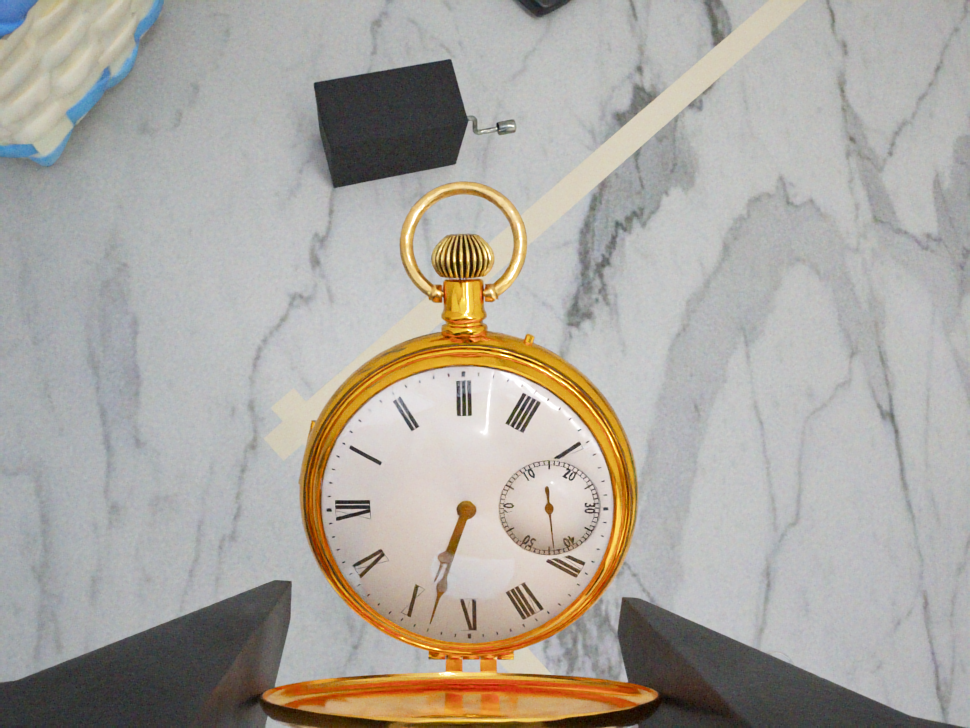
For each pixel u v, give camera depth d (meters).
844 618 0.383
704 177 0.407
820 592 0.383
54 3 0.276
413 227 0.112
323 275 0.371
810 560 0.385
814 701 0.077
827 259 0.410
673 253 0.398
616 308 0.390
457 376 0.108
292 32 0.387
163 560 0.343
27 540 0.336
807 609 0.381
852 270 0.411
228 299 0.363
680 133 0.409
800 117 0.420
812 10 0.431
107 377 0.351
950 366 0.411
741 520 0.383
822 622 0.381
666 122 0.408
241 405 0.357
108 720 0.062
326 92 0.336
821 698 0.078
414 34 0.396
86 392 0.348
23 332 0.348
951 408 0.408
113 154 0.365
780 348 0.399
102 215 0.361
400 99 0.340
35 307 0.351
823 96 0.424
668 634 0.097
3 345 0.346
